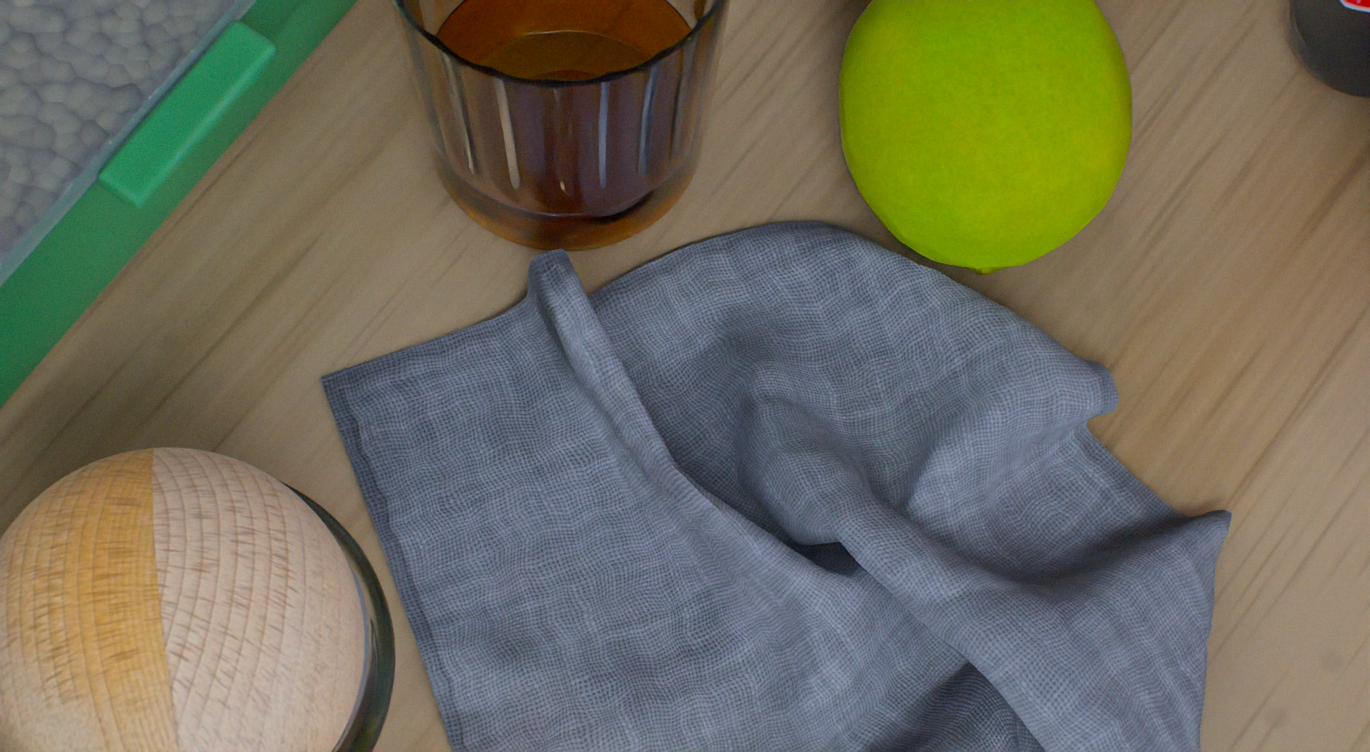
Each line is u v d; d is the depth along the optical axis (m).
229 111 0.796
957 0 0.759
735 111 0.822
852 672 0.742
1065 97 0.756
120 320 0.796
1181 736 0.735
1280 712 0.756
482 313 0.798
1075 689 0.723
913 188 0.763
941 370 0.775
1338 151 0.819
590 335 0.750
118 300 0.798
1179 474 0.781
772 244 0.801
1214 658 0.761
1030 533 0.771
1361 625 0.765
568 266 0.755
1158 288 0.802
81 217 0.754
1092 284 0.803
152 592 0.623
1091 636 0.730
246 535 0.634
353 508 0.776
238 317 0.797
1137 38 0.832
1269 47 0.832
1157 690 0.735
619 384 0.746
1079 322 0.798
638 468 0.765
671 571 0.766
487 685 0.752
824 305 0.794
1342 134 0.821
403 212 0.809
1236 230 0.809
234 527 0.634
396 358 0.791
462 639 0.757
